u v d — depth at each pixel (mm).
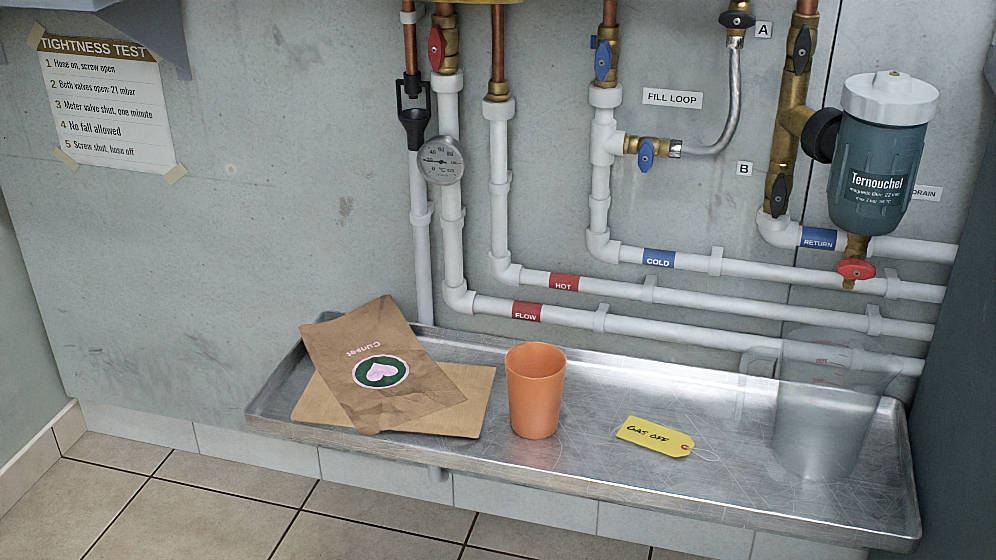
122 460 1704
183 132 1315
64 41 1289
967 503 843
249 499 1620
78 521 1573
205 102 1278
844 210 927
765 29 1022
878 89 877
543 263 1261
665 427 1135
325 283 1384
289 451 1642
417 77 1126
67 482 1655
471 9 1107
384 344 1285
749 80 1059
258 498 1620
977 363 876
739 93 1019
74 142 1377
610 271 1238
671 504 1018
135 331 1551
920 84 891
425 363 1249
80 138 1370
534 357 1134
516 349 1119
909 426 1128
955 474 897
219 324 1488
